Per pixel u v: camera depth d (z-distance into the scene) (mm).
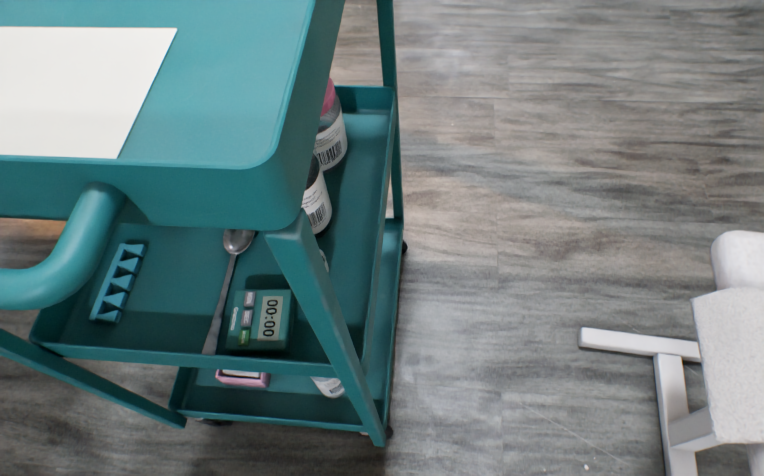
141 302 574
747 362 478
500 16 1425
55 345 504
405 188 1133
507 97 1259
